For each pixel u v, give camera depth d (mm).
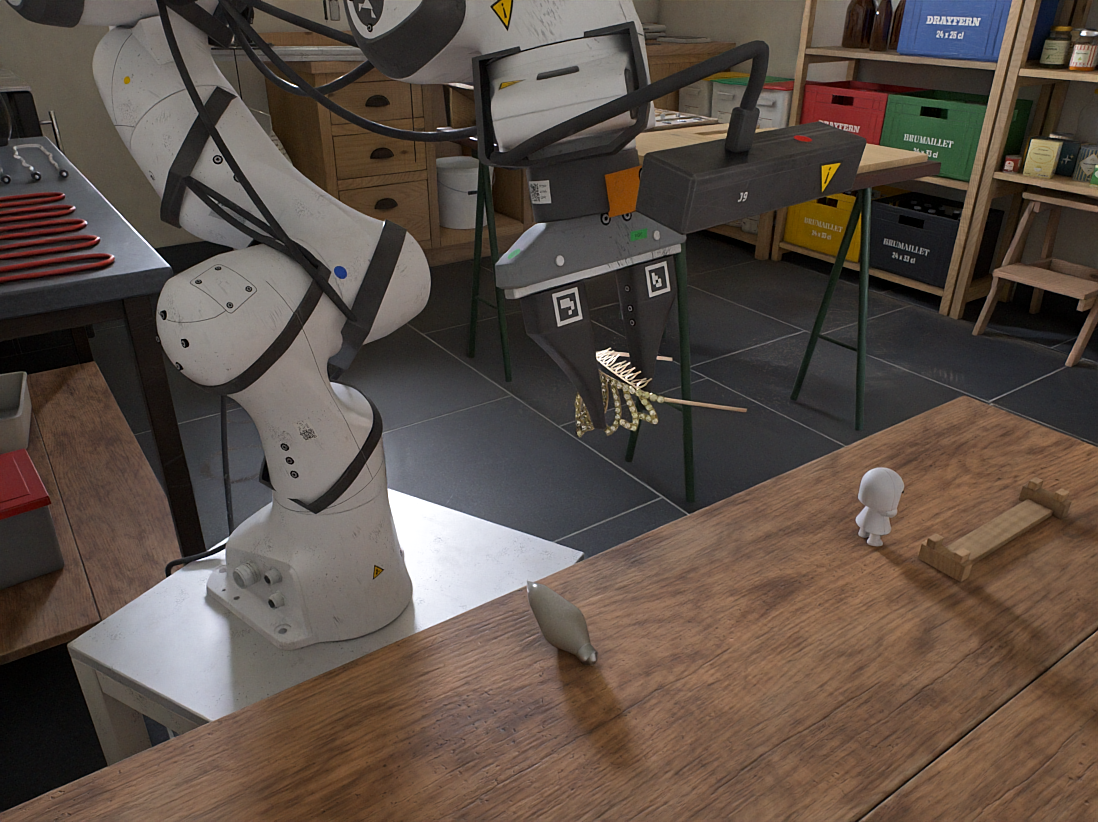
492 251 2537
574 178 442
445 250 3792
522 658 604
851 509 778
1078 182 2823
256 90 3592
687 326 1920
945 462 855
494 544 979
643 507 2068
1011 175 2931
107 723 859
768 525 754
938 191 3561
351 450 767
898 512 774
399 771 517
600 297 3434
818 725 552
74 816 488
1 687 1531
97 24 706
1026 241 3316
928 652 612
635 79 422
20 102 2362
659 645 617
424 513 1035
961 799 502
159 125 709
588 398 489
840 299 3432
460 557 957
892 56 3176
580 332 470
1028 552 721
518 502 2084
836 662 603
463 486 2148
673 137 2050
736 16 4188
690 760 526
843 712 562
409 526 1010
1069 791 508
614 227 474
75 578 1465
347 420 752
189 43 739
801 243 3776
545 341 462
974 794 505
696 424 2457
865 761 526
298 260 672
